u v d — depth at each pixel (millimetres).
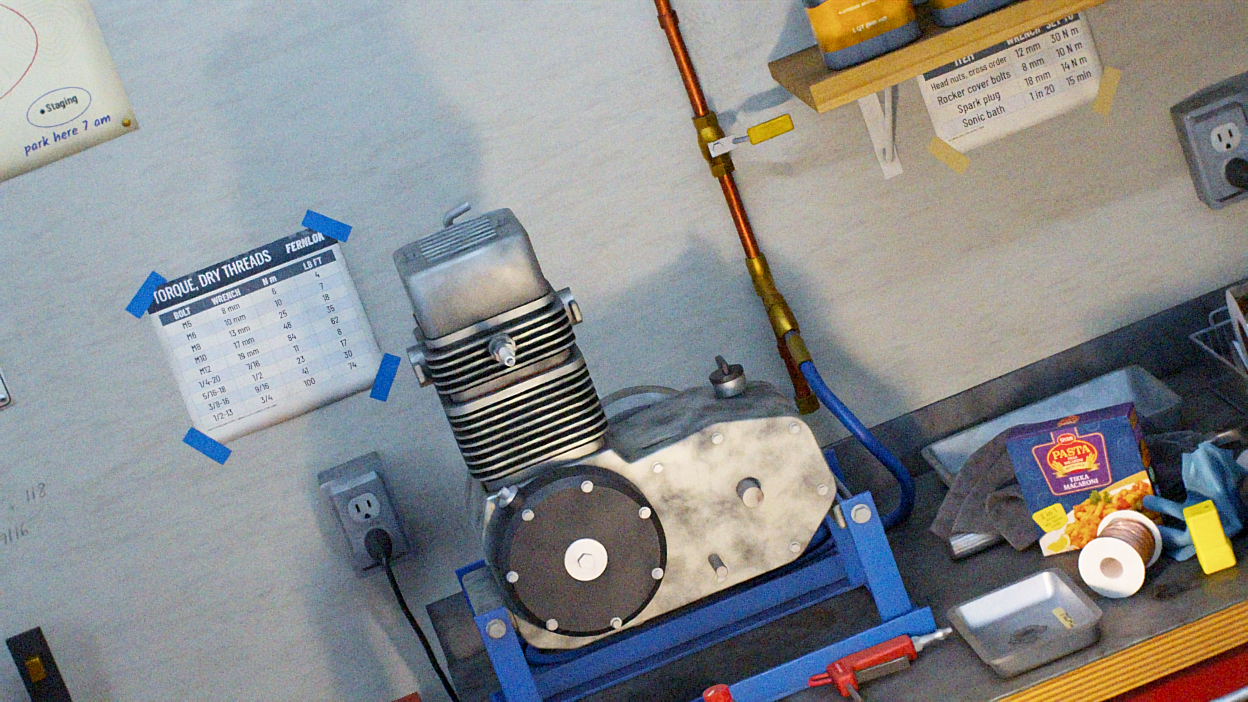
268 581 3911
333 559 3917
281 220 3822
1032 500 3609
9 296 3794
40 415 3828
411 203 3840
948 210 3938
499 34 3813
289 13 3773
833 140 3899
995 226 3951
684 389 3937
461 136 3832
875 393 3973
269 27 3773
